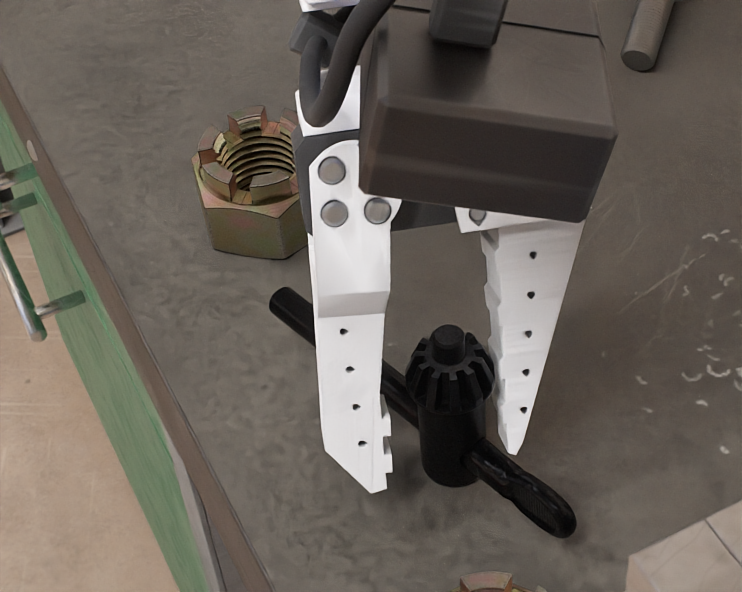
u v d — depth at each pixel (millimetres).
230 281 446
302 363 423
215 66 517
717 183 461
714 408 402
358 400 359
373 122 249
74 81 517
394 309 434
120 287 448
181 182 478
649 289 433
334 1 329
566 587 368
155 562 1394
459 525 382
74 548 1410
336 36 351
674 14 520
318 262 337
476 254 447
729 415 400
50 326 1607
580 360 417
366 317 351
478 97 248
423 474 394
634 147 475
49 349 1584
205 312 439
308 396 414
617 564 371
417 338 426
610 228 451
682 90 492
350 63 263
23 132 545
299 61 516
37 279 1656
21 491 1460
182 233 462
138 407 924
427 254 449
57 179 490
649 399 406
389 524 384
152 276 450
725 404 403
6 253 1015
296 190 440
